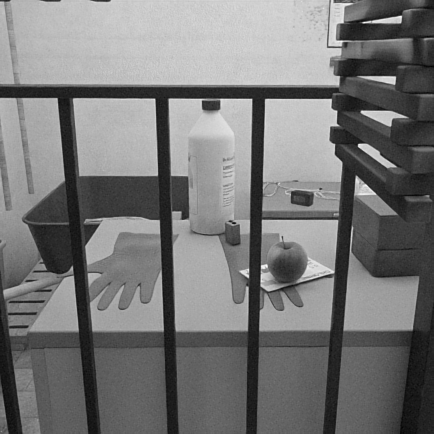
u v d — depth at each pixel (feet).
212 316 2.260
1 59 8.501
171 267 1.932
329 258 2.885
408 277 2.652
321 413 2.286
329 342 2.079
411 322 2.218
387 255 2.611
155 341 2.160
